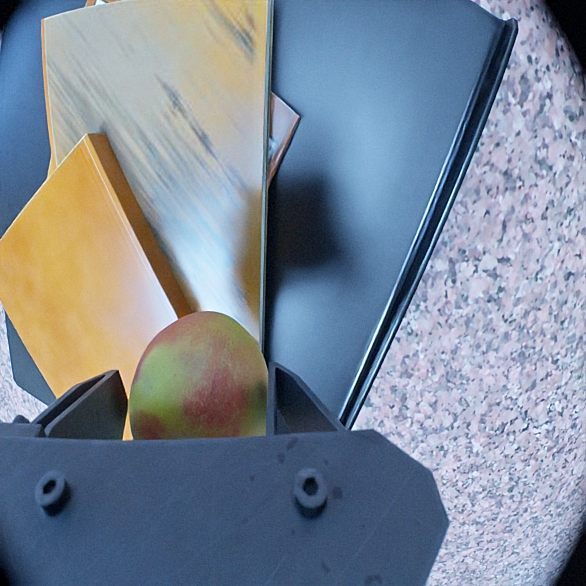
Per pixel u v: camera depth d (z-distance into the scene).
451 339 0.203
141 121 0.156
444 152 0.164
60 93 0.158
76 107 0.159
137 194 0.171
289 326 0.217
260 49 0.138
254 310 0.184
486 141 0.161
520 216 0.170
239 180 0.159
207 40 0.139
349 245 0.191
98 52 0.147
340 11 0.150
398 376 0.219
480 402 0.216
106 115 0.158
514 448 0.224
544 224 0.168
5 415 0.327
